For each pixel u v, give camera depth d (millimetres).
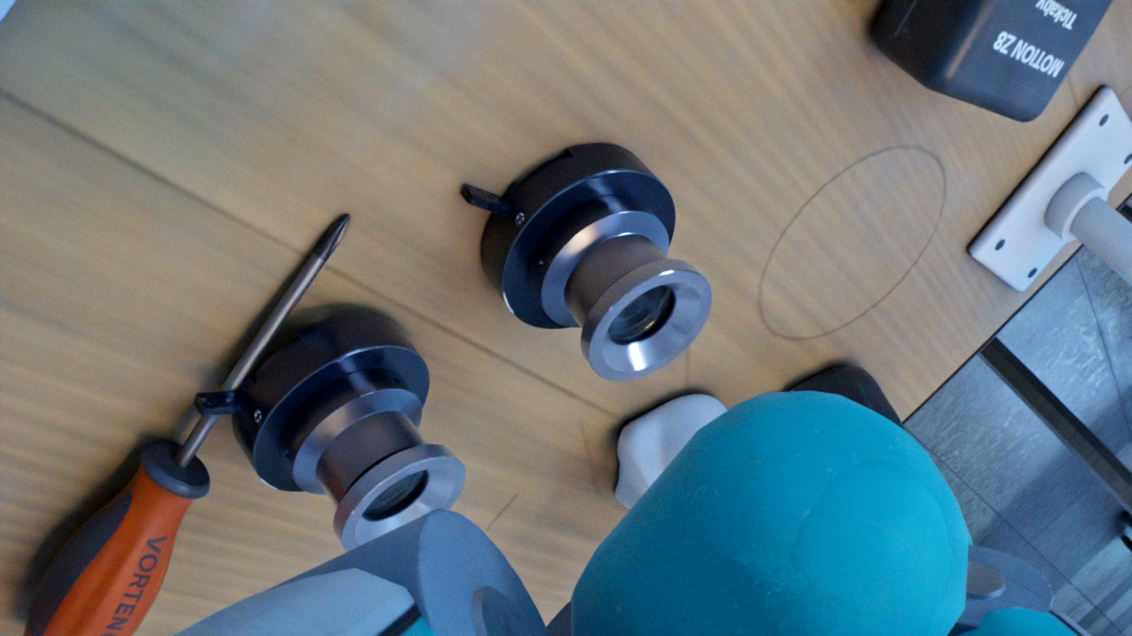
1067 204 358
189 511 259
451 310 258
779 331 339
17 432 214
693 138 259
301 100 198
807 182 294
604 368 234
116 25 169
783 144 277
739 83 254
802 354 357
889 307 366
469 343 269
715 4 233
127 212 194
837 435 59
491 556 63
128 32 171
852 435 59
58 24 163
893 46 254
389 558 54
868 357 383
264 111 195
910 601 55
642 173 240
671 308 240
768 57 252
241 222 210
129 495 229
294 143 204
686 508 60
